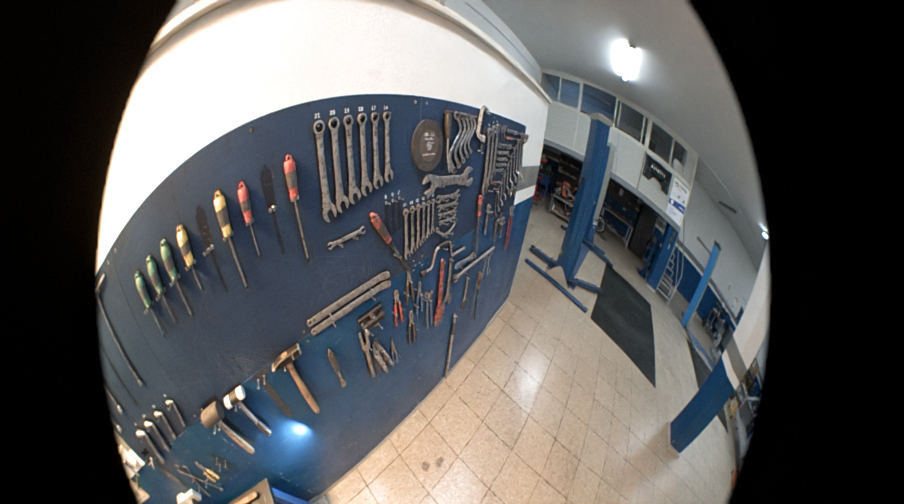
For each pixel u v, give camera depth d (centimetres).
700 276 262.3
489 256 168.7
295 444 77.0
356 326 85.1
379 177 64.1
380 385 118.4
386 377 120.1
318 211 53.7
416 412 185.2
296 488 89.8
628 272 421.1
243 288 40.9
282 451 70.5
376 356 101.0
